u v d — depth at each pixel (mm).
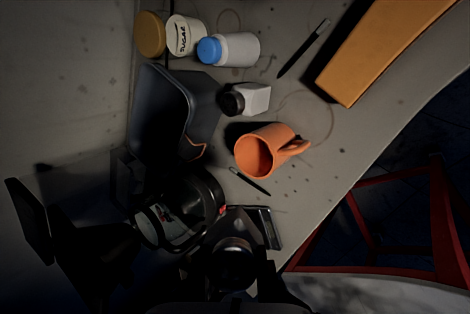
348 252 1486
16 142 487
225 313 132
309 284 650
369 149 377
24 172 532
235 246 189
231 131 529
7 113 452
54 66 453
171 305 138
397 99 334
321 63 376
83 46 467
